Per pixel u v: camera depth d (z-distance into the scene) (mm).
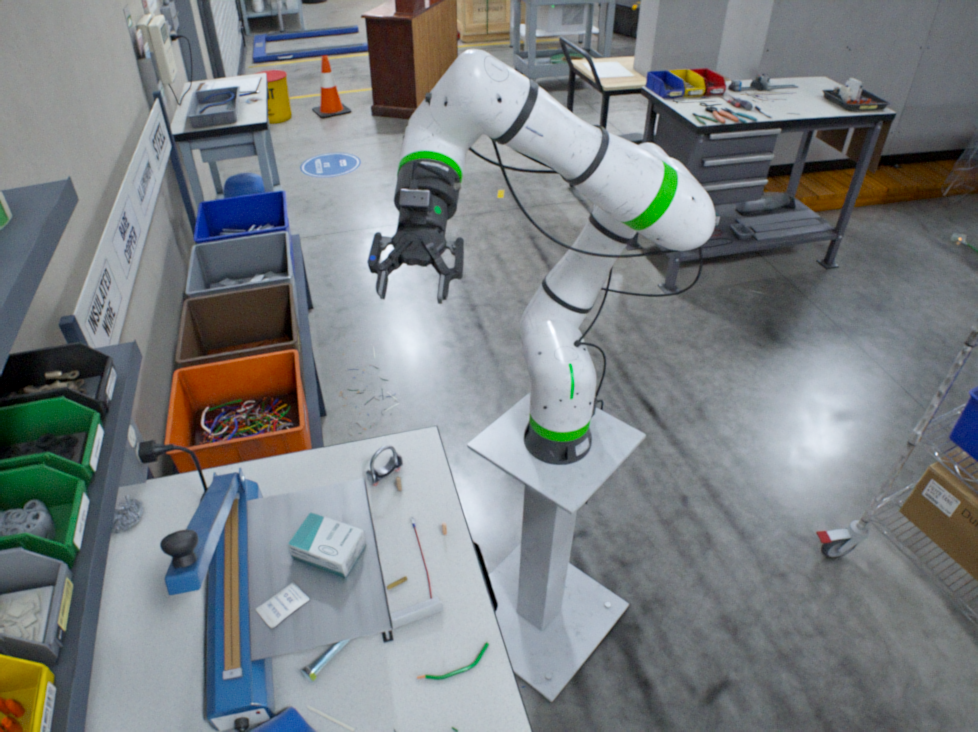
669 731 1743
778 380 2840
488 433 1524
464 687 959
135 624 1026
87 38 1896
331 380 2851
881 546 2183
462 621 1041
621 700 1813
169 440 1695
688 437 2588
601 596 2053
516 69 5867
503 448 1488
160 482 1254
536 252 3651
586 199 4143
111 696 933
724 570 2130
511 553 2177
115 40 2208
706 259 3599
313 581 1010
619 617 2007
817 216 3558
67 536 716
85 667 659
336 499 1132
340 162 4603
